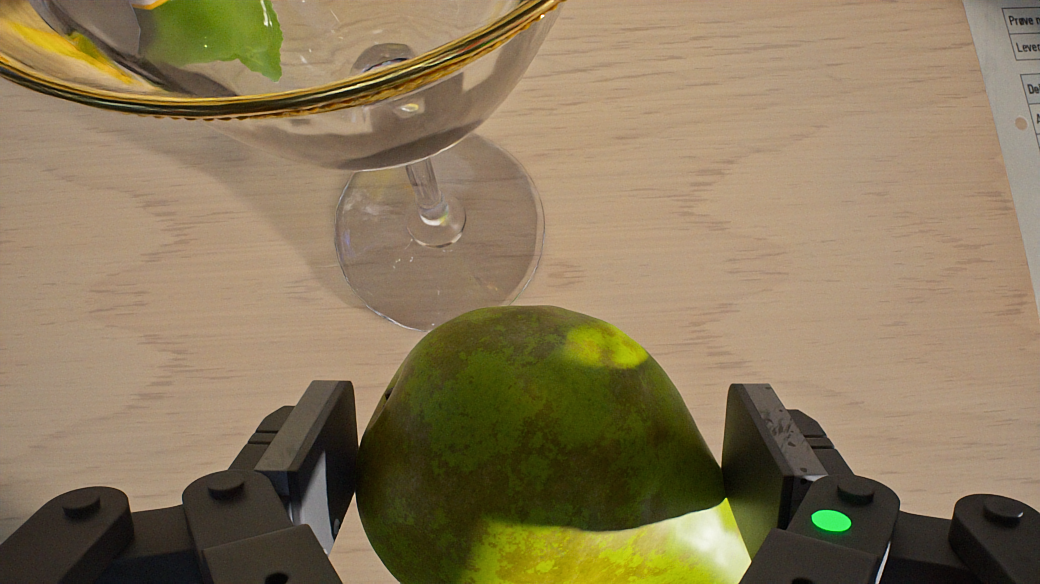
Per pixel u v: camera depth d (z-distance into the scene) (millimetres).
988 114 288
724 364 269
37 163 278
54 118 281
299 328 269
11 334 266
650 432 134
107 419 262
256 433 136
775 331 272
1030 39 294
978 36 293
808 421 141
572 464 127
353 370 267
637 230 277
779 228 278
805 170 282
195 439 262
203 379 265
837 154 283
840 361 270
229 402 264
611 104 285
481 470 127
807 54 290
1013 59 292
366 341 268
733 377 269
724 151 283
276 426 139
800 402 267
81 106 282
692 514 143
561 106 284
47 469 259
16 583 87
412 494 131
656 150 282
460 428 129
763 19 292
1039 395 269
